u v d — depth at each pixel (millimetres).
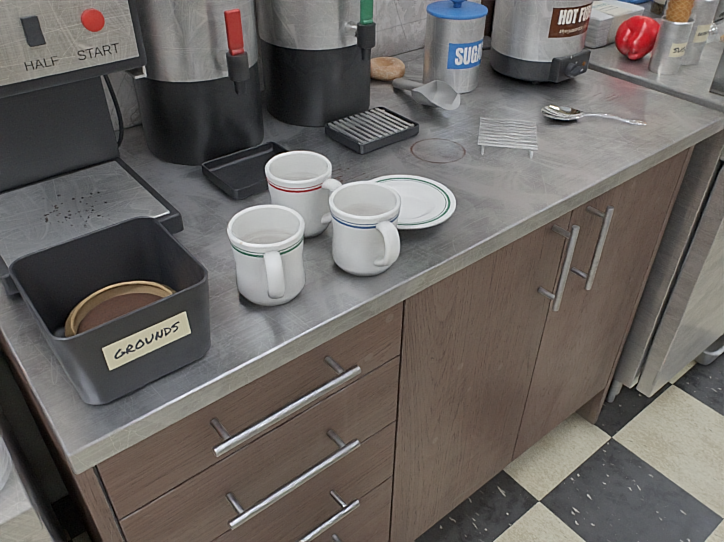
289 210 719
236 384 654
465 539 1457
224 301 727
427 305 892
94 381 575
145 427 601
